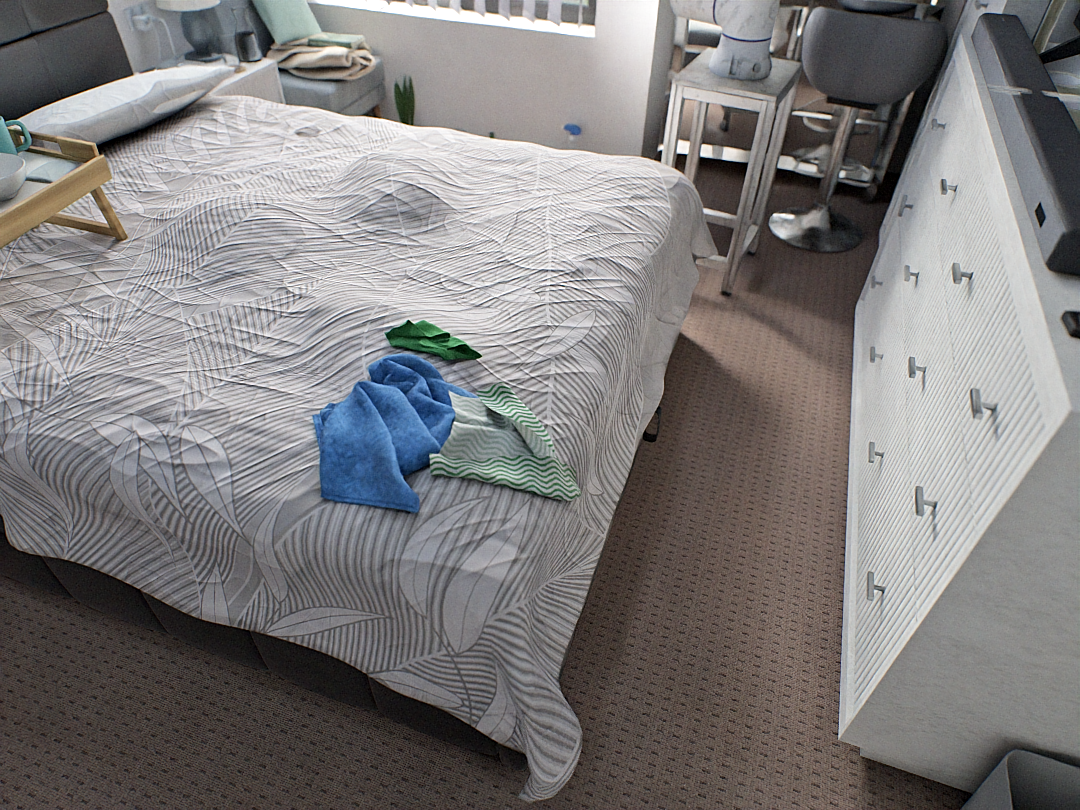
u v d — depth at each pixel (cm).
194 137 219.7
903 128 340.9
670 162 248.9
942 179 166.1
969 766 134.1
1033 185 116.1
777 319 260.6
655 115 338.6
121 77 262.5
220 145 216.8
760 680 158.8
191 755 145.0
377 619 120.4
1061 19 187.8
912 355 165.5
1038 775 124.6
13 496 136.0
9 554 154.2
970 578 104.3
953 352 136.3
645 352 182.1
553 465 125.4
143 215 181.7
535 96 326.2
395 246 174.4
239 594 129.0
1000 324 115.1
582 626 167.7
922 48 239.1
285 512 116.1
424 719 135.9
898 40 238.4
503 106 334.3
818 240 298.8
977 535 100.1
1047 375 90.9
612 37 299.4
